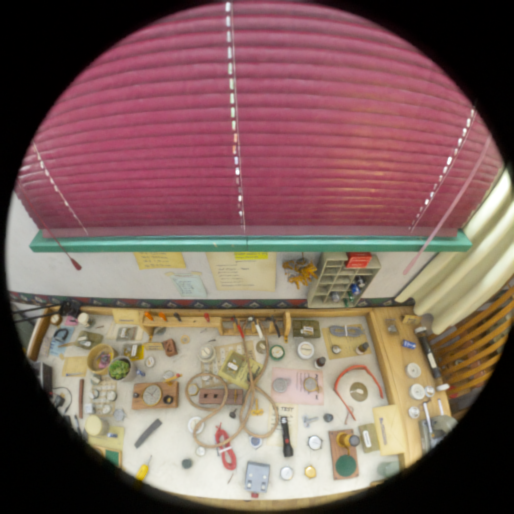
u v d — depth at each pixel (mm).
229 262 696
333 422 704
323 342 887
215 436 667
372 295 877
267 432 686
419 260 704
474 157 374
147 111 322
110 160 381
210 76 291
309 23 241
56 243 520
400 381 738
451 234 536
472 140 347
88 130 335
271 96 316
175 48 259
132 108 317
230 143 369
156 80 289
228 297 870
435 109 315
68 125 326
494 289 600
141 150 375
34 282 791
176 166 399
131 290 826
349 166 403
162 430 677
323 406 738
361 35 246
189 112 330
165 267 705
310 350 834
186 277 758
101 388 747
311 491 567
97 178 409
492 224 524
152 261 685
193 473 598
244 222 508
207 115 334
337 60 275
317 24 241
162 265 699
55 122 314
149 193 442
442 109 313
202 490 564
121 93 299
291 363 835
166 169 406
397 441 619
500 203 448
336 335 893
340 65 279
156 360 829
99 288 817
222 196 456
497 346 581
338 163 400
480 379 629
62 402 679
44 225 457
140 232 522
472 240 597
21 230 565
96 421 621
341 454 630
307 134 358
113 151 373
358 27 240
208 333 906
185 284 791
